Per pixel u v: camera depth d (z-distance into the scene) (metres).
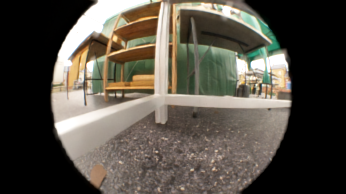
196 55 0.382
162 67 0.274
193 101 0.265
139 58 0.844
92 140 0.050
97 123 0.063
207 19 0.358
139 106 0.150
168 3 0.221
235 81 0.963
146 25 0.614
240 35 0.398
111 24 0.986
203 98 0.254
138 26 0.609
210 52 0.934
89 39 0.397
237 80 0.956
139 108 0.150
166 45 0.269
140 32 0.734
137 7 0.497
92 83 1.226
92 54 0.754
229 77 0.963
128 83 0.708
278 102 0.140
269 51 1.265
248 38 0.376
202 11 0.288
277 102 0.144
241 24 0.263
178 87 1.053
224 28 0.401
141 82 0.633
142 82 0.625
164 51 0.264
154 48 0.606
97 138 0.058
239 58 3.188
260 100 0.187
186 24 0.464
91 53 0.710
